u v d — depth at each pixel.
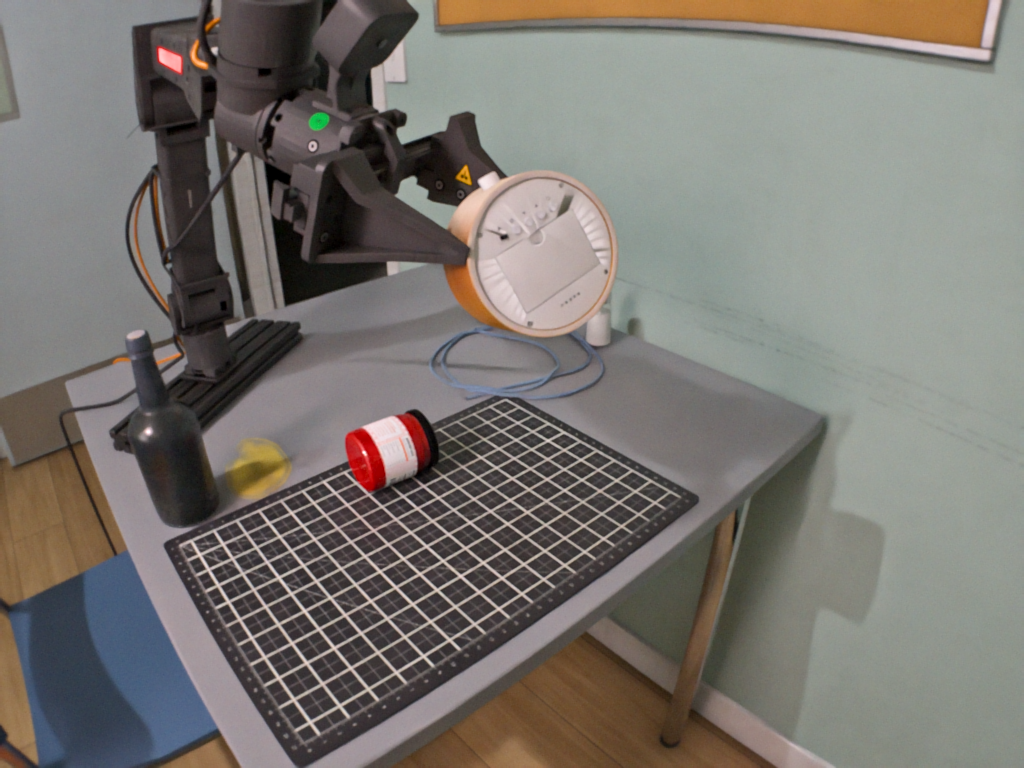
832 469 0.822
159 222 0.731
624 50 0.848
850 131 0.652
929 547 0.729
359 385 0.876
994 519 0.645
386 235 0.345
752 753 1.092
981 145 0.538
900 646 0.799
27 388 1.907
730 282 0.859
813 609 0.913
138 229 1.993
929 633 0.755
